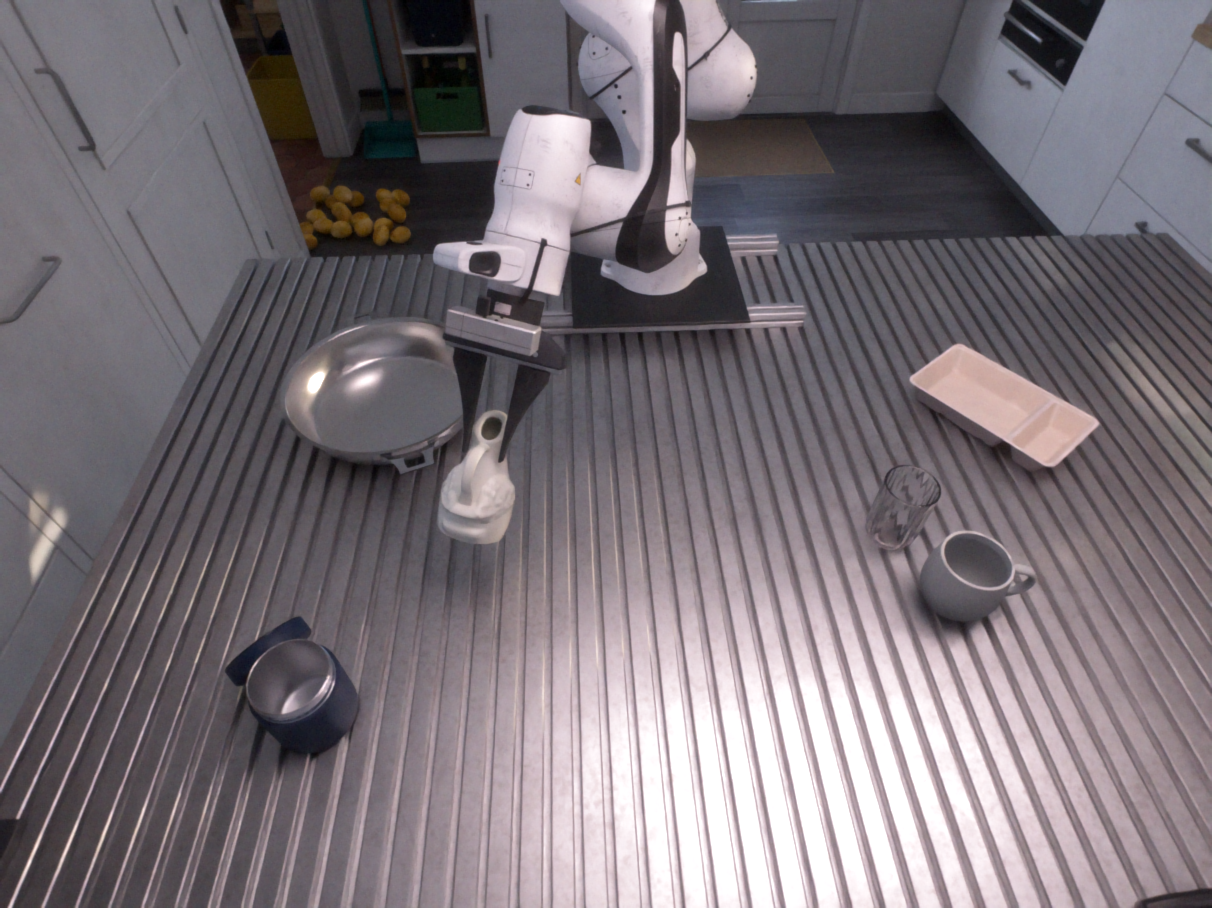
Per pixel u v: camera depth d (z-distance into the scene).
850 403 1.097
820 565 0.900
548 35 3.059
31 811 0.711
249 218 2.385
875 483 0.988
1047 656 0.818
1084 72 2.714
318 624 0.860
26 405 1.373
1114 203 2.597
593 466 1.026
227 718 0.773
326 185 3.354
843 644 0.828
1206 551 0.912
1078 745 0.751
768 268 1.331
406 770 0.736
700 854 0.684
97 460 1.569
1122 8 2.518
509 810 0.711
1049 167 2.934
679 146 0.722
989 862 0.679
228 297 1.276
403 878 0.672
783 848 0.688
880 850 0.686
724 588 0.885
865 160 3.509
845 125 3.767
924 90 3.801
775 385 1.120
